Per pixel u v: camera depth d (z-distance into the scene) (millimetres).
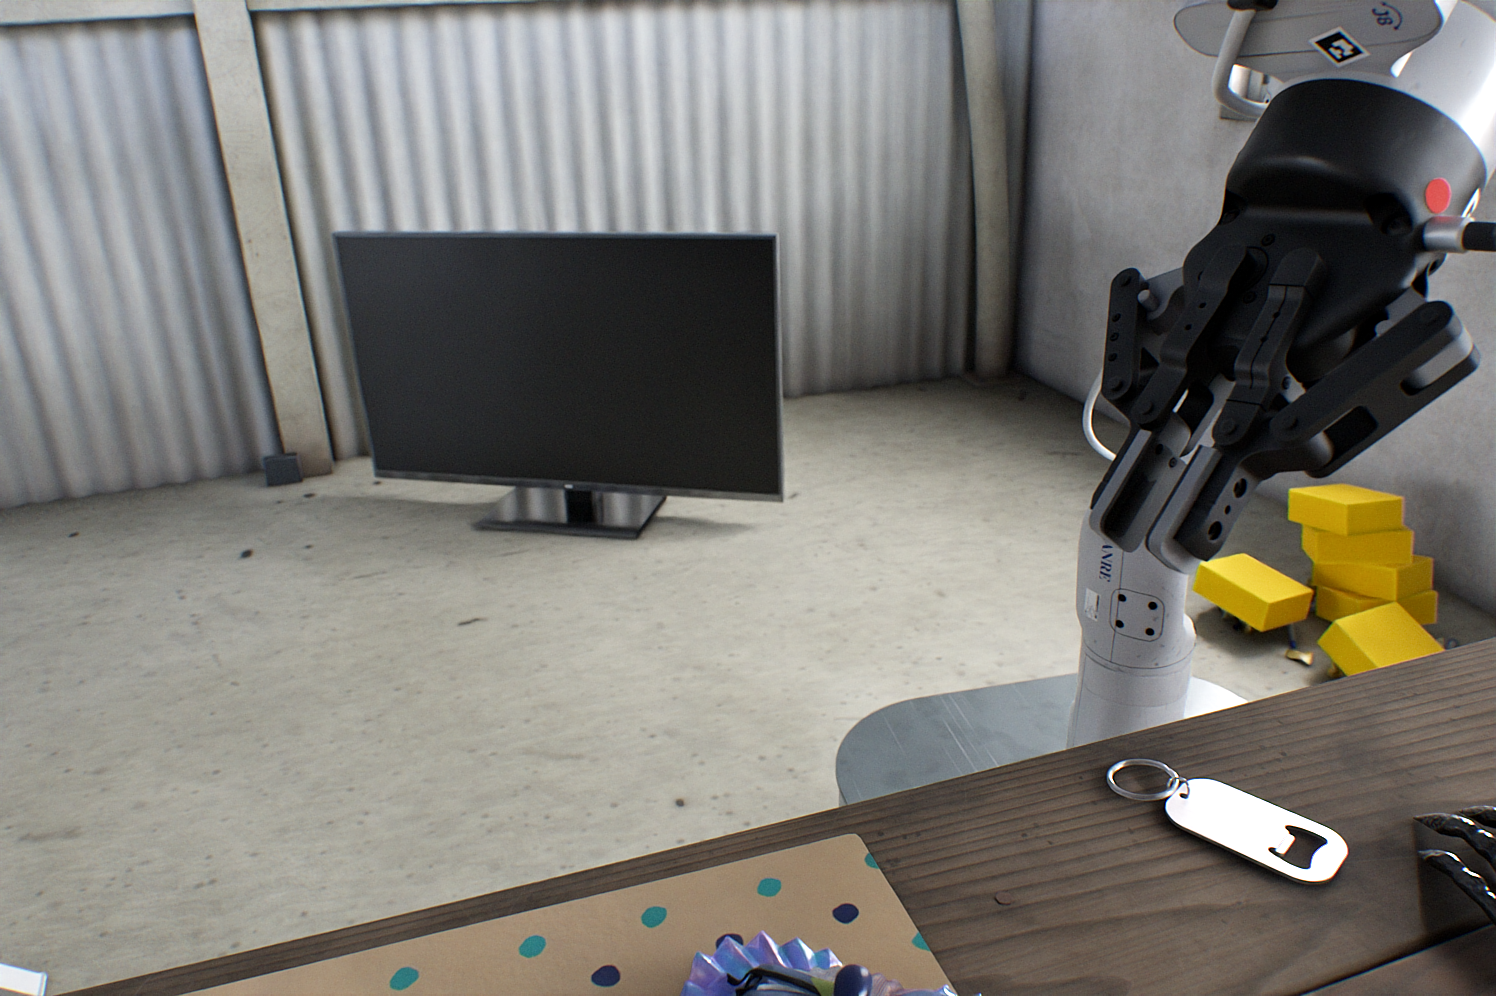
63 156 2334
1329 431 339
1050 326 3090
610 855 1414
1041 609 1964
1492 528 1870
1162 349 373
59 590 2152
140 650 1928
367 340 2349
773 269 2089
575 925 424
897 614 1965
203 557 2272
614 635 1929
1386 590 1788
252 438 2693
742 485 2284
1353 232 345
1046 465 2589
